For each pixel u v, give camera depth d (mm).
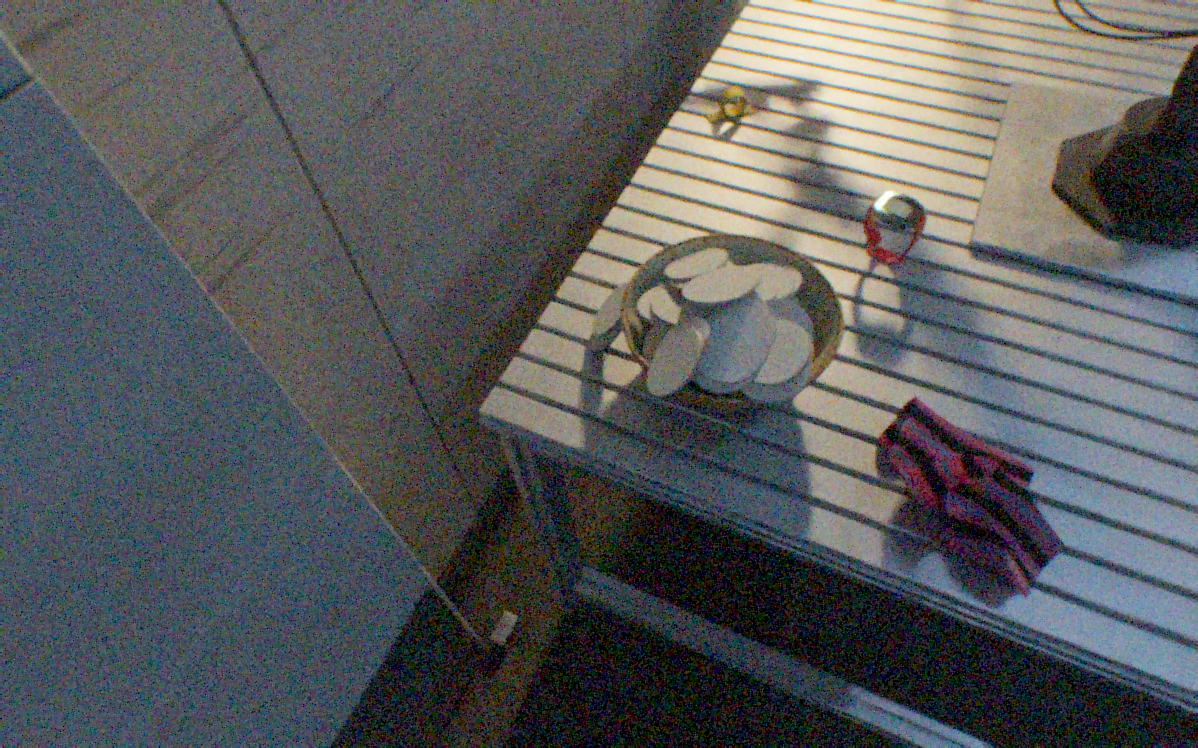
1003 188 892
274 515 657
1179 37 794
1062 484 676
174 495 542
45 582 467
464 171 960
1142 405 719
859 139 981
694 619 1164
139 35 517
